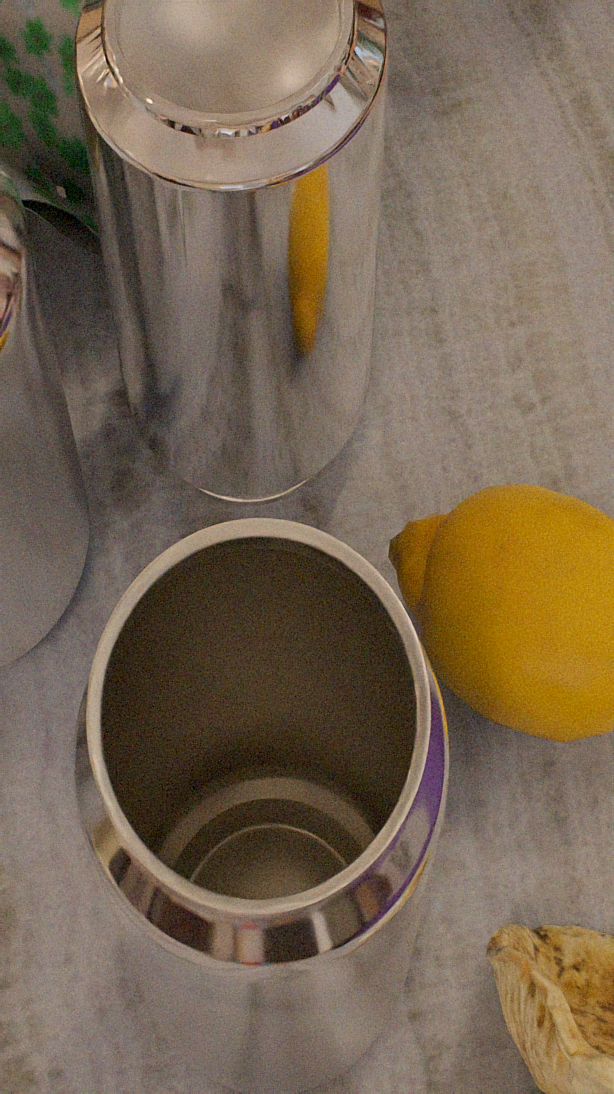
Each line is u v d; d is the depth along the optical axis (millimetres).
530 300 418
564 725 341
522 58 453
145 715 303
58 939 351
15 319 291
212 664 308
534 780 365
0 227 289
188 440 361
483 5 461
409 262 423
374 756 327
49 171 402
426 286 420
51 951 350
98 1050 341
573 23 458
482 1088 337
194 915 238
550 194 433
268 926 236
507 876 356
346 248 317
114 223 312
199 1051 306
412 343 413
